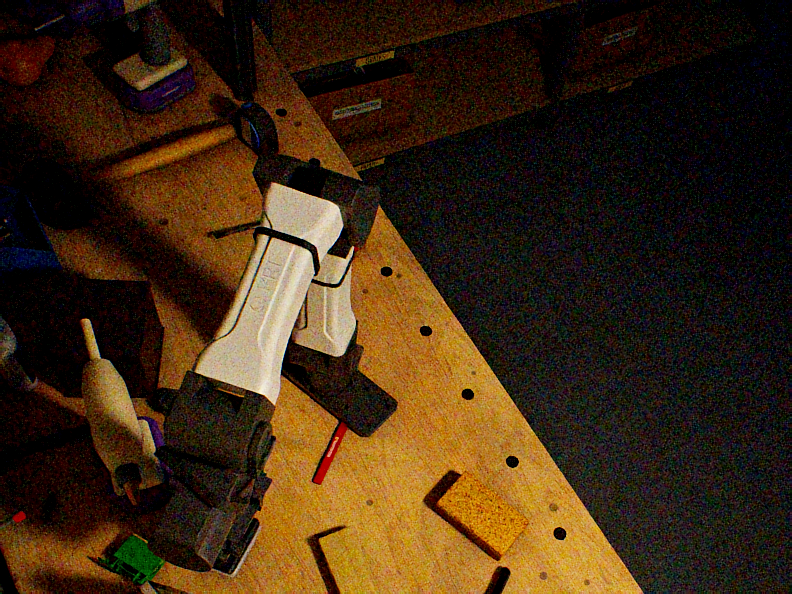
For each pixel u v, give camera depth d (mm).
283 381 1124
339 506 1055
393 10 2139
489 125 2584
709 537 2153
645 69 2829
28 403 1038
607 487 2163
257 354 675
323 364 1000
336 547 1007
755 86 3099
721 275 2605
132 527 991
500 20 2230
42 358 1071
